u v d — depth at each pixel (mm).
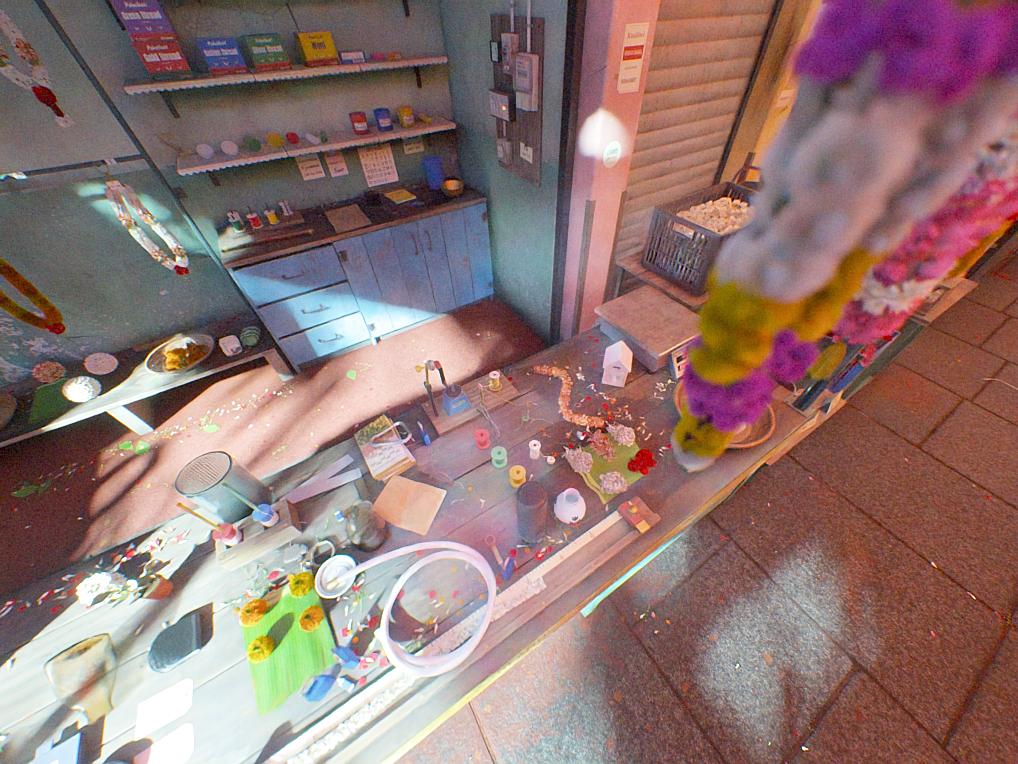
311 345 2305
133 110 1652
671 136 1874
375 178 2343
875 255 266
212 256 1993
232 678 778
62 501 1818
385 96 2114
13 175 1477
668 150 1922
